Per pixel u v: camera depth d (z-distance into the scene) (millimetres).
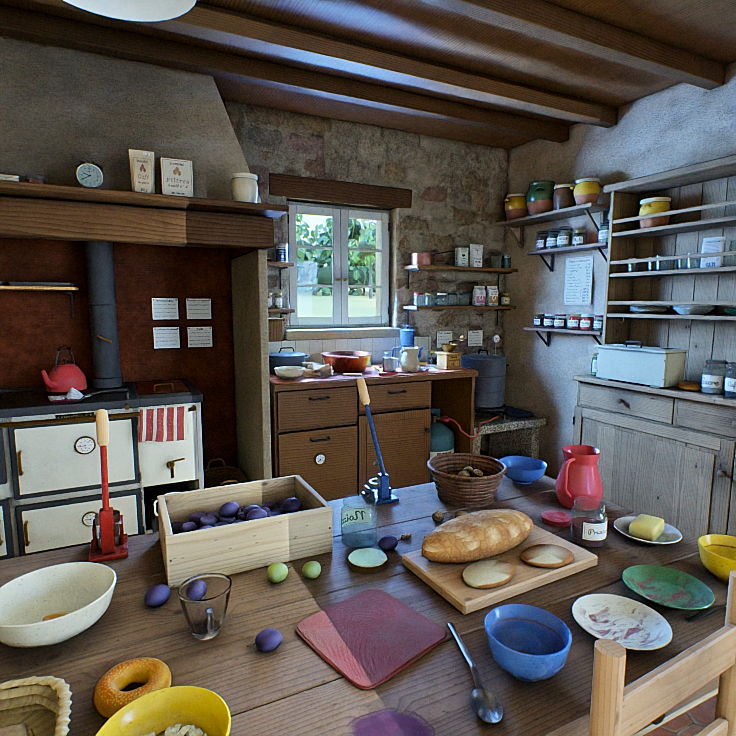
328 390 3061
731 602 790
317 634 884
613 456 2926
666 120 3010
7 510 2331
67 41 2292
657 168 3096
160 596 967
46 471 2379
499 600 987
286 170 3424
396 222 3849
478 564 1063
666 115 3009
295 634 893
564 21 2192
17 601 919
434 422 3698
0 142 2214
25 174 2229
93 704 736
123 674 757
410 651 841
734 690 796
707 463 2453
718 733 789
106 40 2351
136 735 653
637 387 2745
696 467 2501
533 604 984
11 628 794
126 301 3070
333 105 3270
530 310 4110
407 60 2412
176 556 1033
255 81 2700
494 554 1108
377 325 3996
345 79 2872
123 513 2550
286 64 2711
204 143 2614
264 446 2805
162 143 2514
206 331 3292
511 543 1132
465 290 4205
